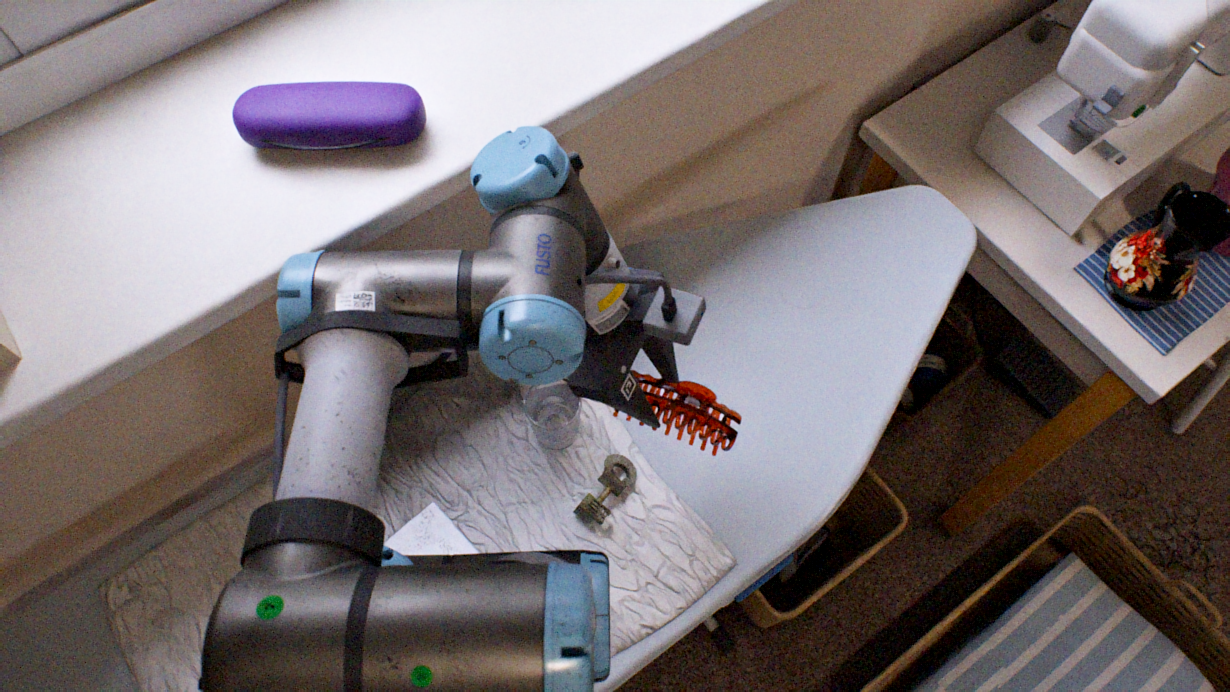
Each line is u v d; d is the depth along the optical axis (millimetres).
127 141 764
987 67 1291
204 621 813
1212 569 1699
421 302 520
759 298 967
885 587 1687
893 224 1011
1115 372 1094
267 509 432
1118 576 1622
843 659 1628
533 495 866
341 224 724
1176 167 1207
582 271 553
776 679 1612
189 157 756
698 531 849
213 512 859
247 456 965
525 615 391
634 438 894
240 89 791
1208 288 1118
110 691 786
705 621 1641
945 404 1858
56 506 828
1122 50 955
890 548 1721
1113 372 1123
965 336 1790
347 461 460
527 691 384
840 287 973
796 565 1619
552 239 543
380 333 506
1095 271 1129
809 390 917
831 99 1188
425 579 408
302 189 740
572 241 554
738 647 1638
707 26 823
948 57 1324
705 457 884
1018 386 1859
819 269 984
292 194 738
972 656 1507
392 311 519
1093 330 1093
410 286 521
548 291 517
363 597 399
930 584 1689
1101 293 1115
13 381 661
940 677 1498
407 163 752
